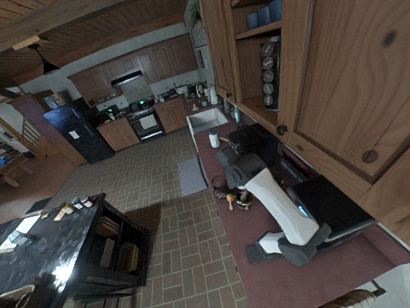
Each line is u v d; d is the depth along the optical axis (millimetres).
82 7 1167
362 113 196
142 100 3529
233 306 969
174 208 1898
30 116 2595
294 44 275
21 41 1183
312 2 209
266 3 526
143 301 1114
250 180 319
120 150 3726
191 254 1371
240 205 727
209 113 2211
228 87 822
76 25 1674
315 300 410
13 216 2590
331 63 217
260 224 679
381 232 433
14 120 4965
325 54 221
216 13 573
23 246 841
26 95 2371
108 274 909
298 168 848
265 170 329
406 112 148
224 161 426
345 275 434
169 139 3514
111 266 985
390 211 191
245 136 796
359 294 451
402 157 162
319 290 426
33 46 1251
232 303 985
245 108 725
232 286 1076
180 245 1472
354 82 193
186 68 3086
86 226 904
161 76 3063
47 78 2740
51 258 754
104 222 1117
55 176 3608
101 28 2093
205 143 1402
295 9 239
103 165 3359
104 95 3270
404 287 405
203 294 1076
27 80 2647
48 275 661
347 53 188
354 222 318
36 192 3168
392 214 189
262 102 690
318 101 272
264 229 654
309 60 262
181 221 1714
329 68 224
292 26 261
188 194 2033
